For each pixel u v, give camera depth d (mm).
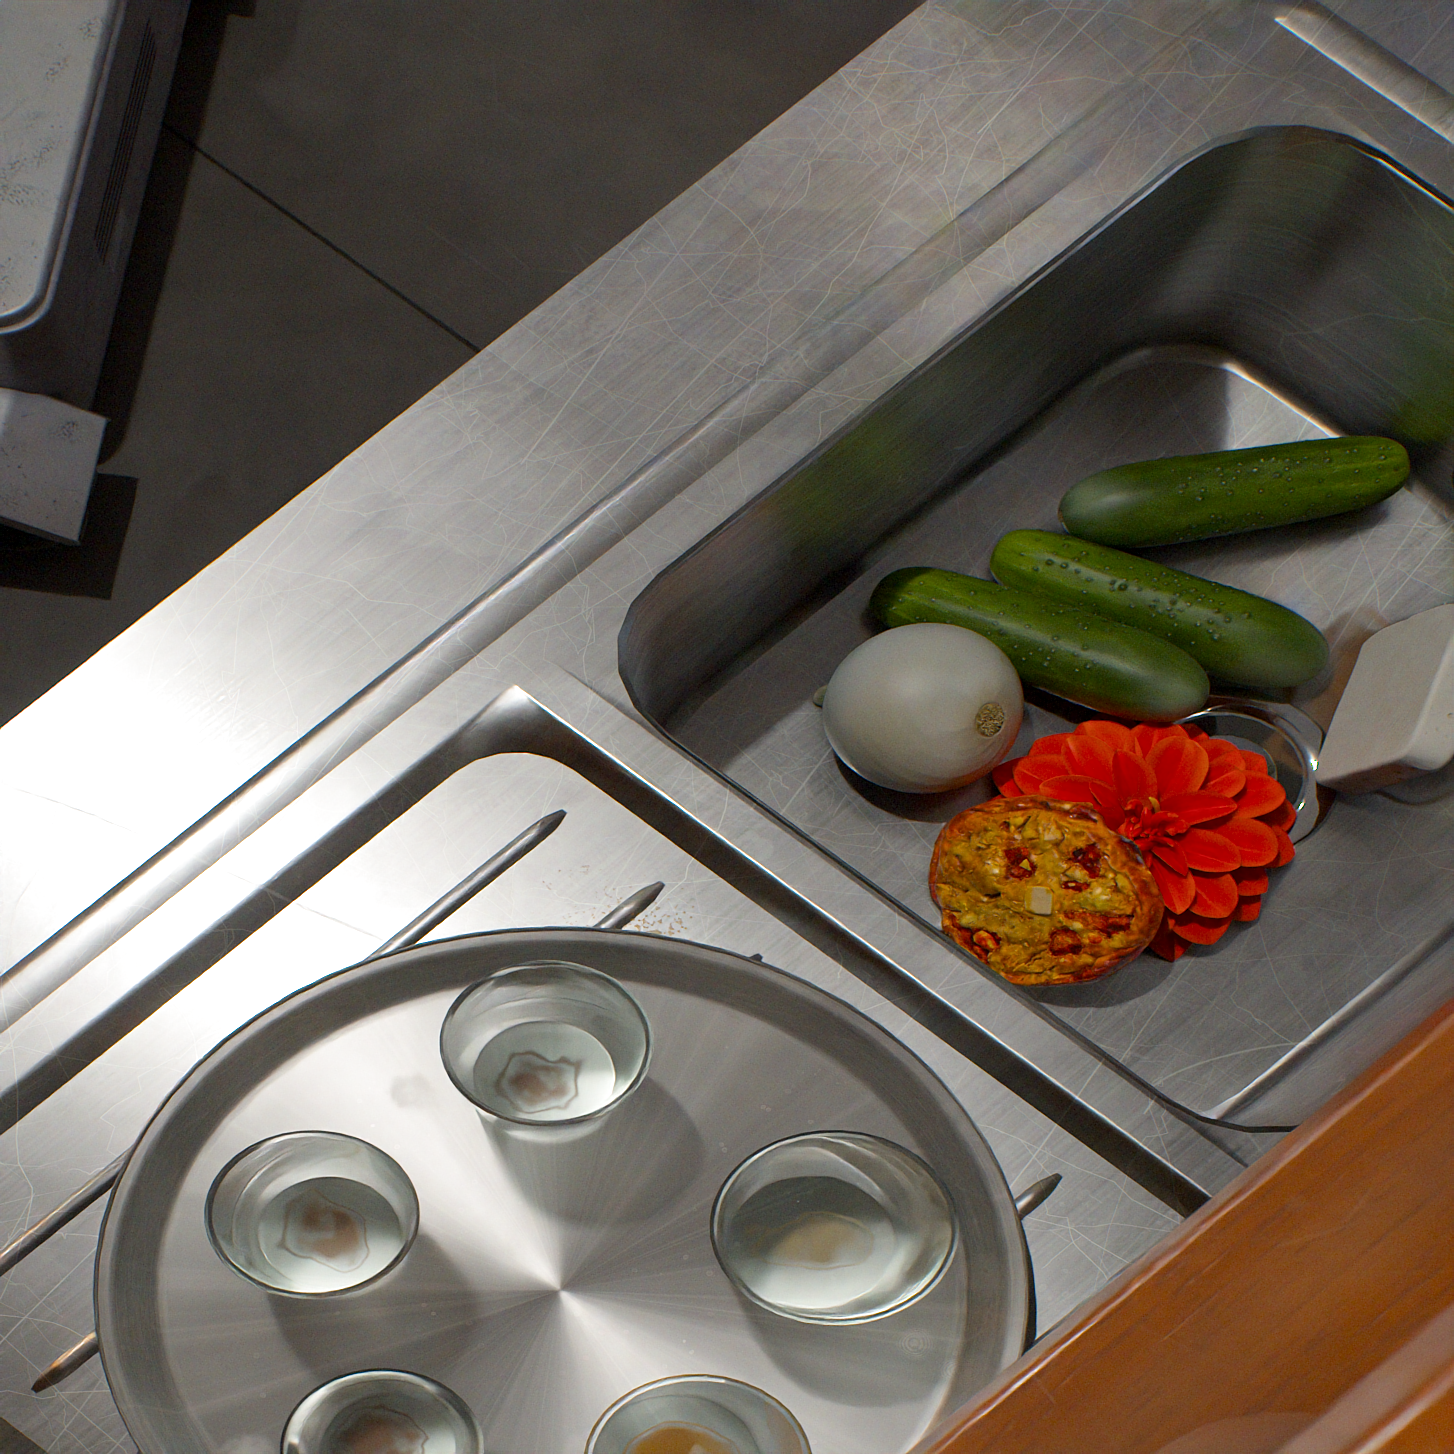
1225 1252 555
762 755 1323
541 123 2104
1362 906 1314
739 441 1141
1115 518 1295
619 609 1134
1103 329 1290
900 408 1167
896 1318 1103
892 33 1164
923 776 1268
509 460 1143
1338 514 1335
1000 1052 1113
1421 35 1163
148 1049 1120
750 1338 1102
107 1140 1116
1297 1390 552
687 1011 1117
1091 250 1168
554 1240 1107
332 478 1143
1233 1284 554
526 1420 1099
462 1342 1103
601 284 1152
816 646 1329
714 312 1150
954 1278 1105
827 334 1145
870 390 1144
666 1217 1108
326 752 1125
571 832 1129
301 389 2081
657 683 1258
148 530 2069
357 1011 1115
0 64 1816
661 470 1138
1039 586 1303
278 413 2079
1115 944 1260
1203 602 1289
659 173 2100
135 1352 1091
